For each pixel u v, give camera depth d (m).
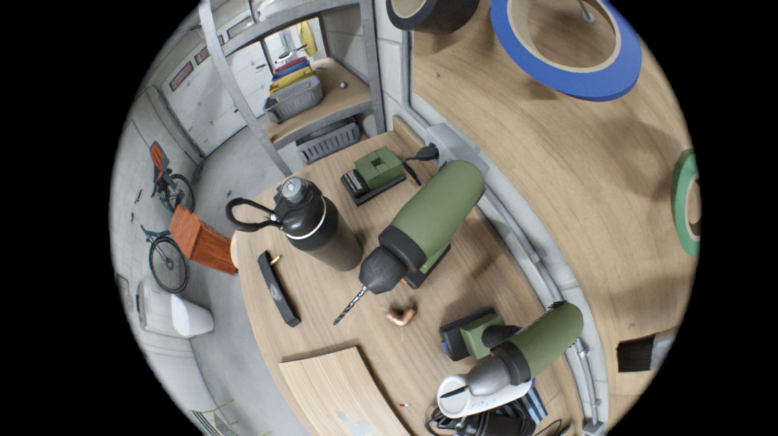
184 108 1.016
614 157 0.079
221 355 0.799
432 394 0.268
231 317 1.019
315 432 0.190
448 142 0.336
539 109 0.135
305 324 0.337
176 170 1.351
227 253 1.082
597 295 0.129
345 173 0.516
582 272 0.153
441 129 0.354
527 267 0.316
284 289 0.371
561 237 0.177
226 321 0.990
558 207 0.168
